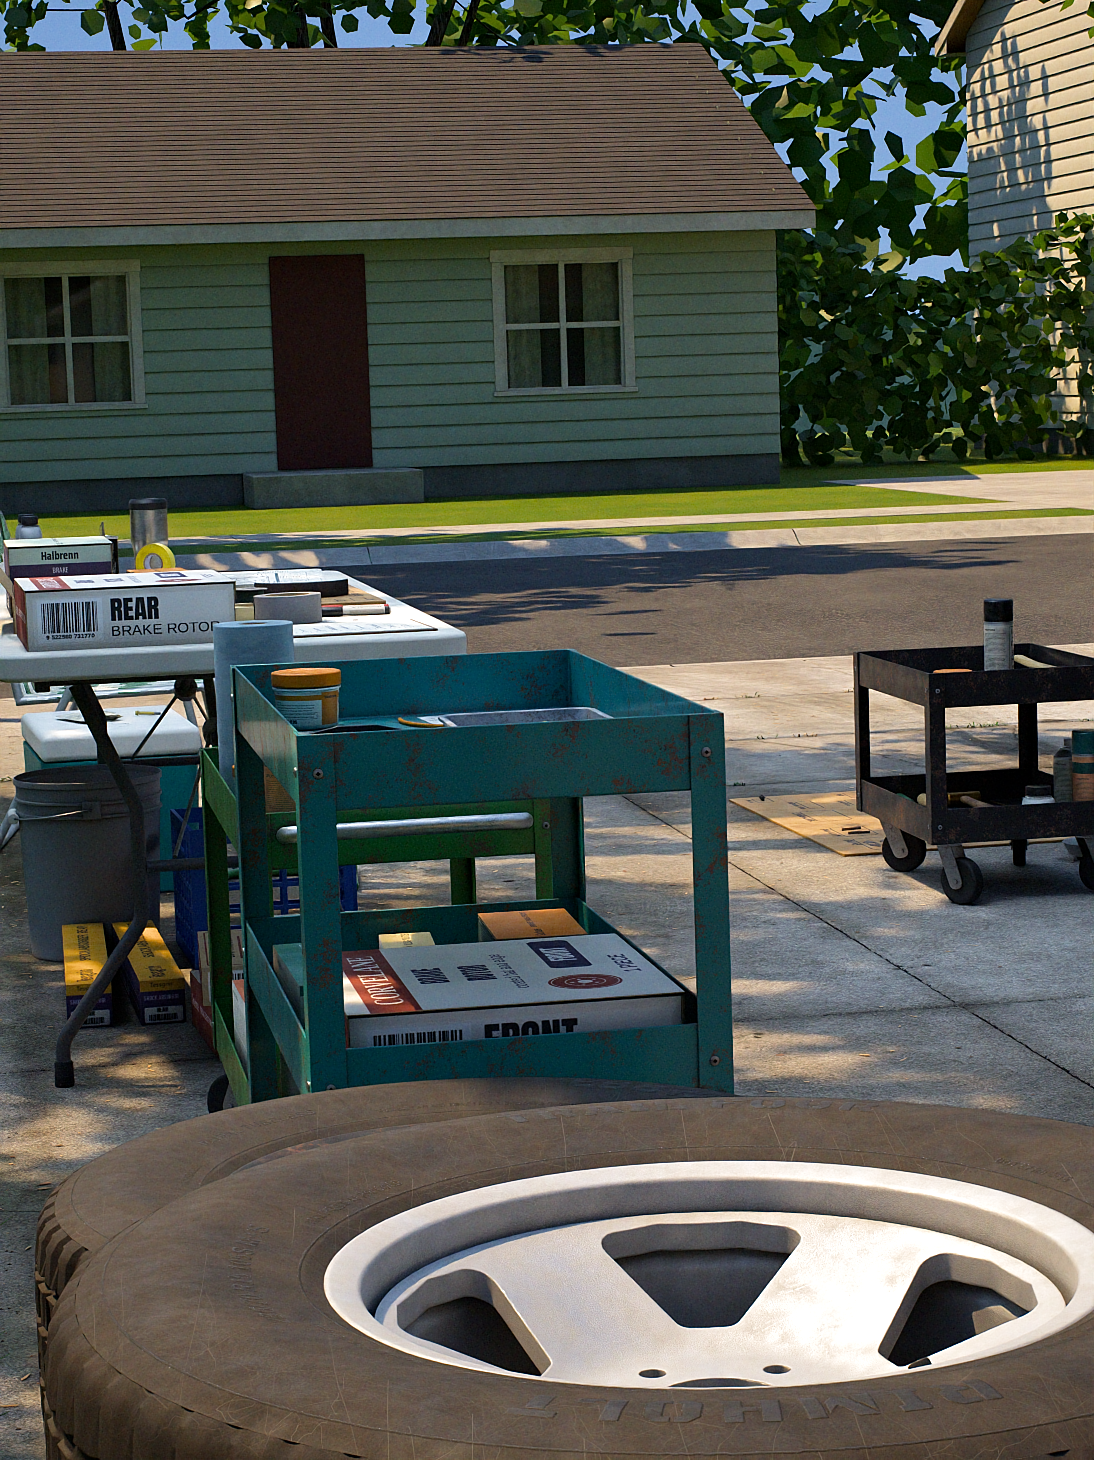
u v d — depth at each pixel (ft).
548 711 11.257
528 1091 8.916
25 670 15.860
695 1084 9.874
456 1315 5.624
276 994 10.797
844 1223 5.780
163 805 22.985
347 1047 9.764
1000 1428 4.293
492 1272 5.615
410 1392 4.478
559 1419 4.352
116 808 20.264
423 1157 5.883
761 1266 5.846
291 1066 10.371
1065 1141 5.793
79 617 16.026
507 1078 9.073
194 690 20.295
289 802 13.110
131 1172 8.105
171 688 25.260
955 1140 5.889
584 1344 5.522
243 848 12.044
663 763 9.744
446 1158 5.889
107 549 18.540
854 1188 5.803
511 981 10.188
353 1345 4.788
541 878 13.242
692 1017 10.346
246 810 12.030
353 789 9.570
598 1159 5.935
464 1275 5.602
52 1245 7.691
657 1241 5.837
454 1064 9.722
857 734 22.959
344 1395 4.494
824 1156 5.911
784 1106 6.129
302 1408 4.469
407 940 11.933
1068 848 23.125
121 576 16.888
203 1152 8.377
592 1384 4.654
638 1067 9.833
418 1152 5.902
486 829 12.943
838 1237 5.746
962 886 21.404
